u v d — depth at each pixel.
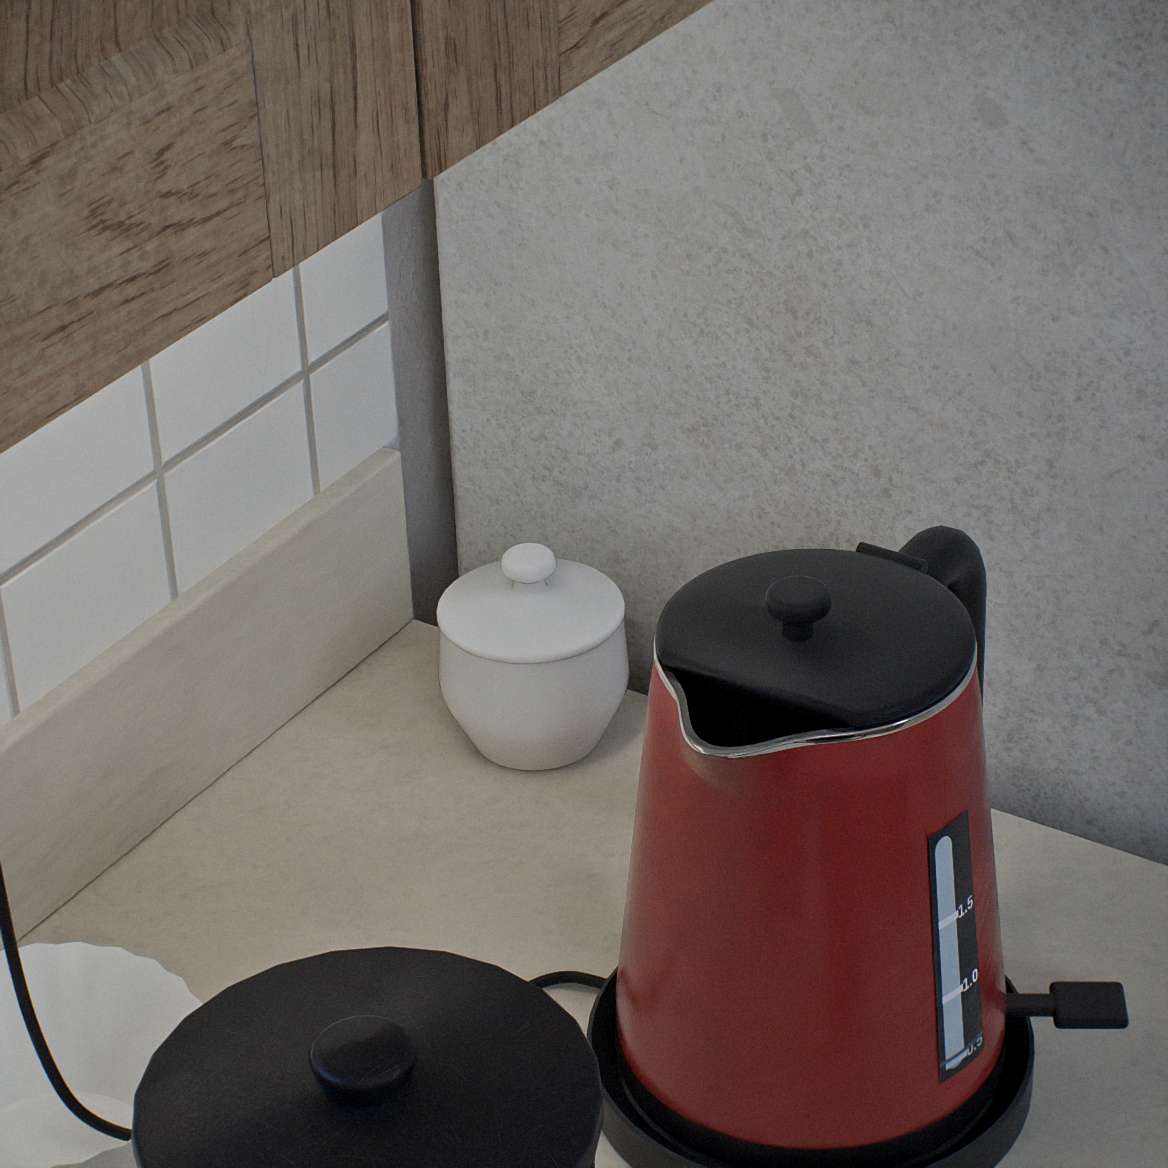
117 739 1.304
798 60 1.235
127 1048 1.185
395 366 1.453
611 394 1.380
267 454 1.364
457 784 1.373
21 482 1.217
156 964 1.174
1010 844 1.320
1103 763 1.323
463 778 1.377
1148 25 1.138
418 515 1.509
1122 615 1.279
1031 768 1.348
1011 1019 1.189
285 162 0.779
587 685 1.347
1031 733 1.338
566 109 1.315
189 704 1.344
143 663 1.306
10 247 0.695
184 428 1.304
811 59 1.231
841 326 1.288
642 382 1.366
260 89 0.761
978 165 1.211
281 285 1.338
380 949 0.814
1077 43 1.159
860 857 1.054
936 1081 1.111
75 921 1.294
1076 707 1.317
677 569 1.410
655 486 1.393
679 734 1.058
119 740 1.305
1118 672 1.295
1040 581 1.294
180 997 1.164
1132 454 1.236
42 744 1.258
